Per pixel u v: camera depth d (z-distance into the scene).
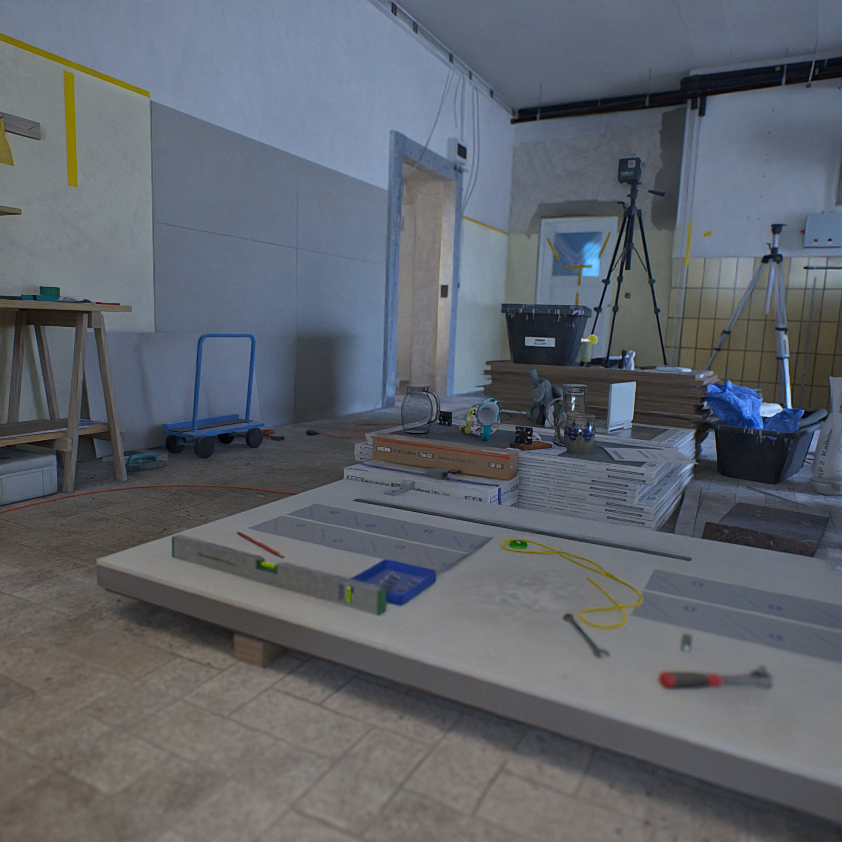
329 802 1.030
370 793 1.053
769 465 3.352
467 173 6.903
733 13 5.309
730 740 0.993
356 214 5.180
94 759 1.109
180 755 1.127
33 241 2.986
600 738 1.073
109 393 2.849
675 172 7.160
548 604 1.459
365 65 5.106
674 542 1.932
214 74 3.807
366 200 5.283
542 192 7.846
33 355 3.040
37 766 1.087
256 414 4.261
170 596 1.508
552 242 7.918
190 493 2.791
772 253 5.880
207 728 1.204
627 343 7.594
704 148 6.504
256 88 4.111
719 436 3.482
